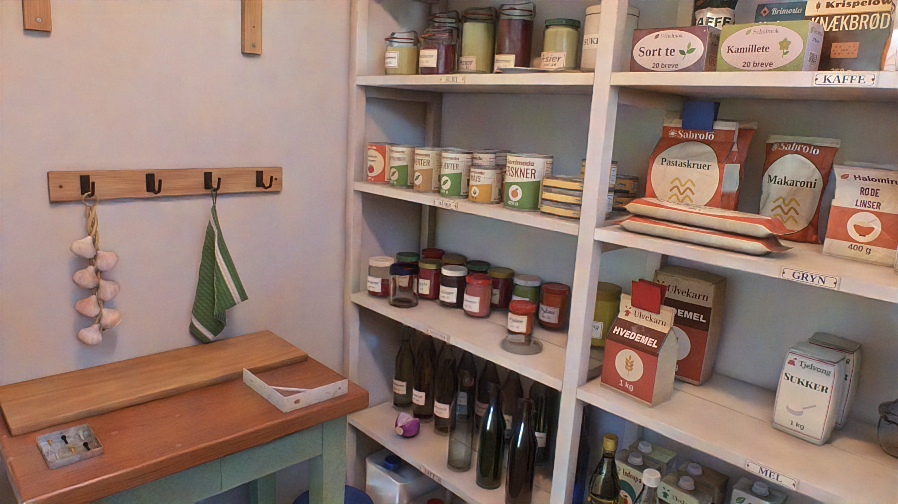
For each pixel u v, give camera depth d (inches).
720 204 43.11
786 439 40.58
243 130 57.92
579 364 46.76
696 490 47.38
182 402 47.69
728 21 44.58
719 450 39.32
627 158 55.70
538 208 50.65
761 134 47.09
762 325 48.55
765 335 48.46
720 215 38.51
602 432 60.82
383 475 70.82
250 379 50.94
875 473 36.80
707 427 41.76
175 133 53.63
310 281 66.43
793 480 36.05
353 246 67.40
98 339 49.68
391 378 77.66
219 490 45.13
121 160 50.99
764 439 40.45
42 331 49.24
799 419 40.45
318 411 48.29
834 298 44.57
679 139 45.87
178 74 52.84
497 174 53.43
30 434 41.67
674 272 48.90
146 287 54.43
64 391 46.70
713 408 44.70
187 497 43.42
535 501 57.08
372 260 66.52
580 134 59.06
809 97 41.55
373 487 72.57
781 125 45.97
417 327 60.43
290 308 65.33
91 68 48.12
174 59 52.36
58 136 47.44
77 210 49.39
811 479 35.88
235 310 60.91
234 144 57.57
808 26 33.94
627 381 45.64
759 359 48.99
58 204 48.35
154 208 53.61
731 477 51.64
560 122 60.59
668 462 51.34
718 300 47.50
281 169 60.69
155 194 52.77
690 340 48.14
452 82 53.27
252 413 46.66
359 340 72.81
